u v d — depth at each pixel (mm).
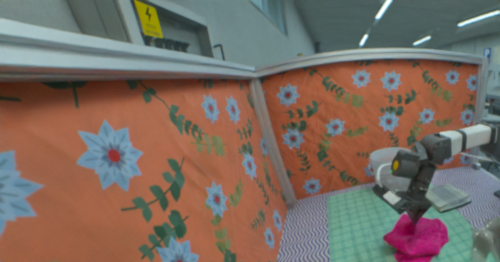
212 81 309
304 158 824
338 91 711
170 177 202
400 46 6515
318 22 2874
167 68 143
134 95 113
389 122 874
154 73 126
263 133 655
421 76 786
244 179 485
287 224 771
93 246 70
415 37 5092
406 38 5208
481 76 835
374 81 737
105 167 87
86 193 66
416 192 548
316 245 672
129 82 100
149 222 153
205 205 295
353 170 954
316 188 933
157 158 172
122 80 90
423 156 489
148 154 153
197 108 267
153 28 139
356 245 672
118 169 105
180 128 222
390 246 622
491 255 620
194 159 267
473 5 2402
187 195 243
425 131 965
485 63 800
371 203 876
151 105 147
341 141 847
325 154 853
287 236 710
